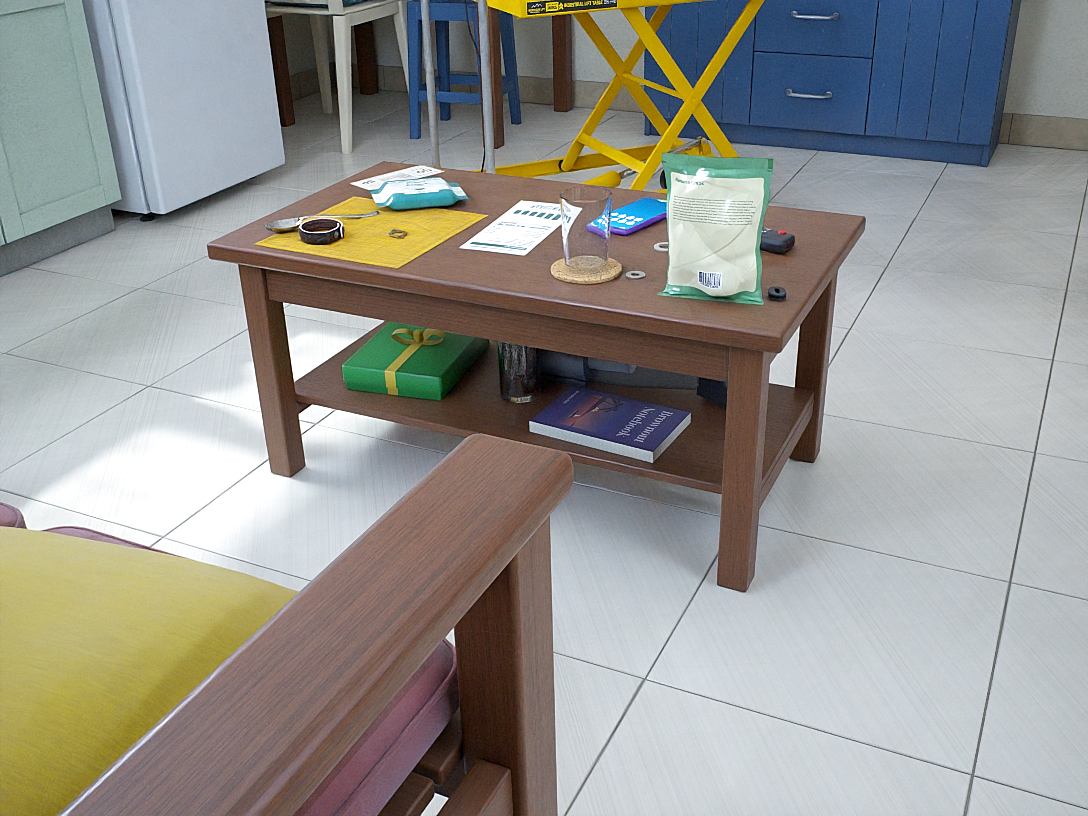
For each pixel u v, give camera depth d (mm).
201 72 3135
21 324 2551
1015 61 3601
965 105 3409
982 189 3282
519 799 868
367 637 620
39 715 647
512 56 3968
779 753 1343
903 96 3474
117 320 2560
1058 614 1561
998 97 3401
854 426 2047
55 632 709
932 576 1644
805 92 3596
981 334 2389
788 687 1444
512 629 793
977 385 2180
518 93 4052
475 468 778
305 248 1704
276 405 1866
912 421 2059
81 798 524
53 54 2792
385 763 780
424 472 1936
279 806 532
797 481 1885
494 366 1977
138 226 3153
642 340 1523
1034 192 3246
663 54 2705
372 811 776
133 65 2924
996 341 2357
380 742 789
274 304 1801
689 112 2791
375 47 4587
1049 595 1599
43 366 2350
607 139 3879
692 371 1511
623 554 1710
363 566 679
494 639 804
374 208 1871
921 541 1724
